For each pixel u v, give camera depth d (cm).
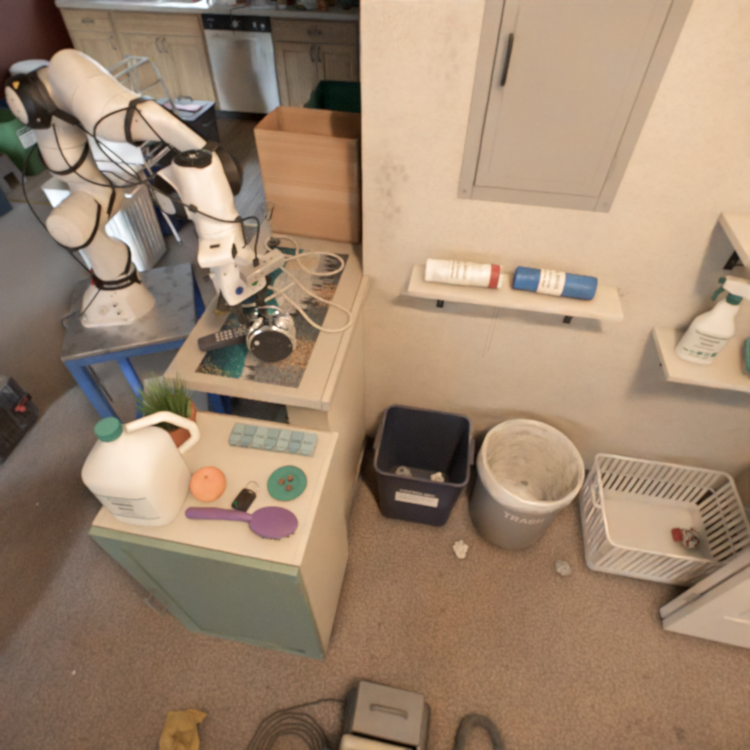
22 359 246.0
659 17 87.1
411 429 185.9
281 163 140.3
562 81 97.2
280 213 152.9
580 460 159.8
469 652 157.1
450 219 125.4
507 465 190.2
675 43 89.8
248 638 149.9
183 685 150.3
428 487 161.5
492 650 157.5
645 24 88.1
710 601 138.3
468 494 195.7
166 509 97.1
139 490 88.7
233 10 388.5
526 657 156.1
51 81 93.6
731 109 96.1
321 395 111.8
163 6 395.6
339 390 131.9
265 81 426.8
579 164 108.4
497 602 167.6
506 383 166.6
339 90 173.8
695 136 100.8
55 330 261.0
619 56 92.4
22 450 208.8
